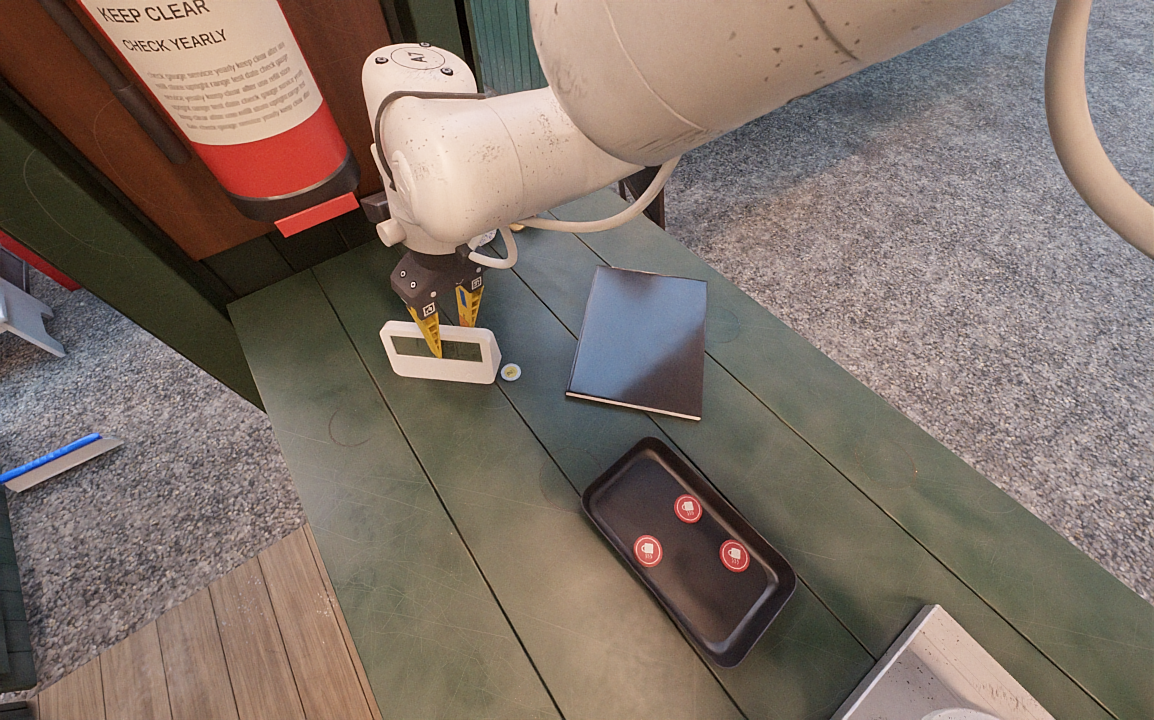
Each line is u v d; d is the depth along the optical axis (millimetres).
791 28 89
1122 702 362
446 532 442
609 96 124
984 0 78
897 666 362
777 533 439
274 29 377
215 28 341
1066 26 122
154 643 1132
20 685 1044
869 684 358
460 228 243
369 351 570
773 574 412
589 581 416
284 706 1057
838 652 383
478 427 508
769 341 573
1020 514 447
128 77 442
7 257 1851
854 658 380
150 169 502
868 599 406
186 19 328
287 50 393
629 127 132
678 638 390
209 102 373
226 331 638
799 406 519
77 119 441
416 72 257
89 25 405
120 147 474
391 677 376
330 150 468
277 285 638
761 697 366
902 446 489
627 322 580
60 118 433
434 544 436
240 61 363
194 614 1168
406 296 388
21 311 1602
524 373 549
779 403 521
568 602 406
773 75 102
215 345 642
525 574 420
